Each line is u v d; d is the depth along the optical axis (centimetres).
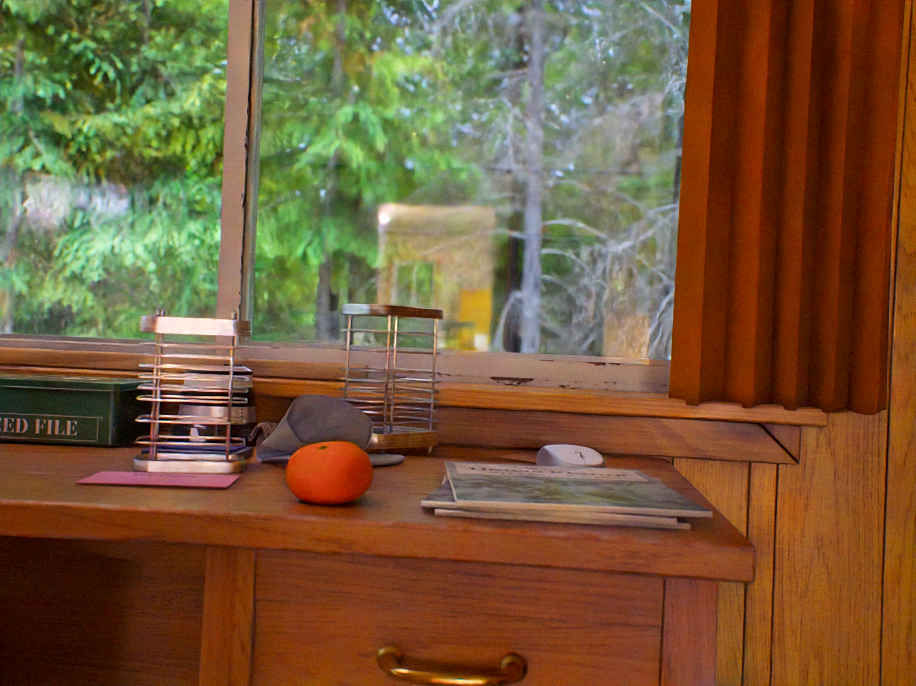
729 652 140.4
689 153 133.5
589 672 81.2
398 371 123.5
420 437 126.7
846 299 131.0
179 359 141.2
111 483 91.8
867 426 138.7
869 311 130.2
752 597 140.1
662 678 79.8
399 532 79.4
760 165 130.8
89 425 121.2
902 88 138.5
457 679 76.9
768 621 139.9
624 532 79.5
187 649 139.7
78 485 91.4
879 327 129.2
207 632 83.4
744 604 140.7
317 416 116.8
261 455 114.4
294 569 82.8
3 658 142.3
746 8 132.8
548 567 78.4
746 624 140.2
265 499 87.6
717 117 131.7
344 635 83.1
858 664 138.8
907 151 138.4
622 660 80.9
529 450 143.2
